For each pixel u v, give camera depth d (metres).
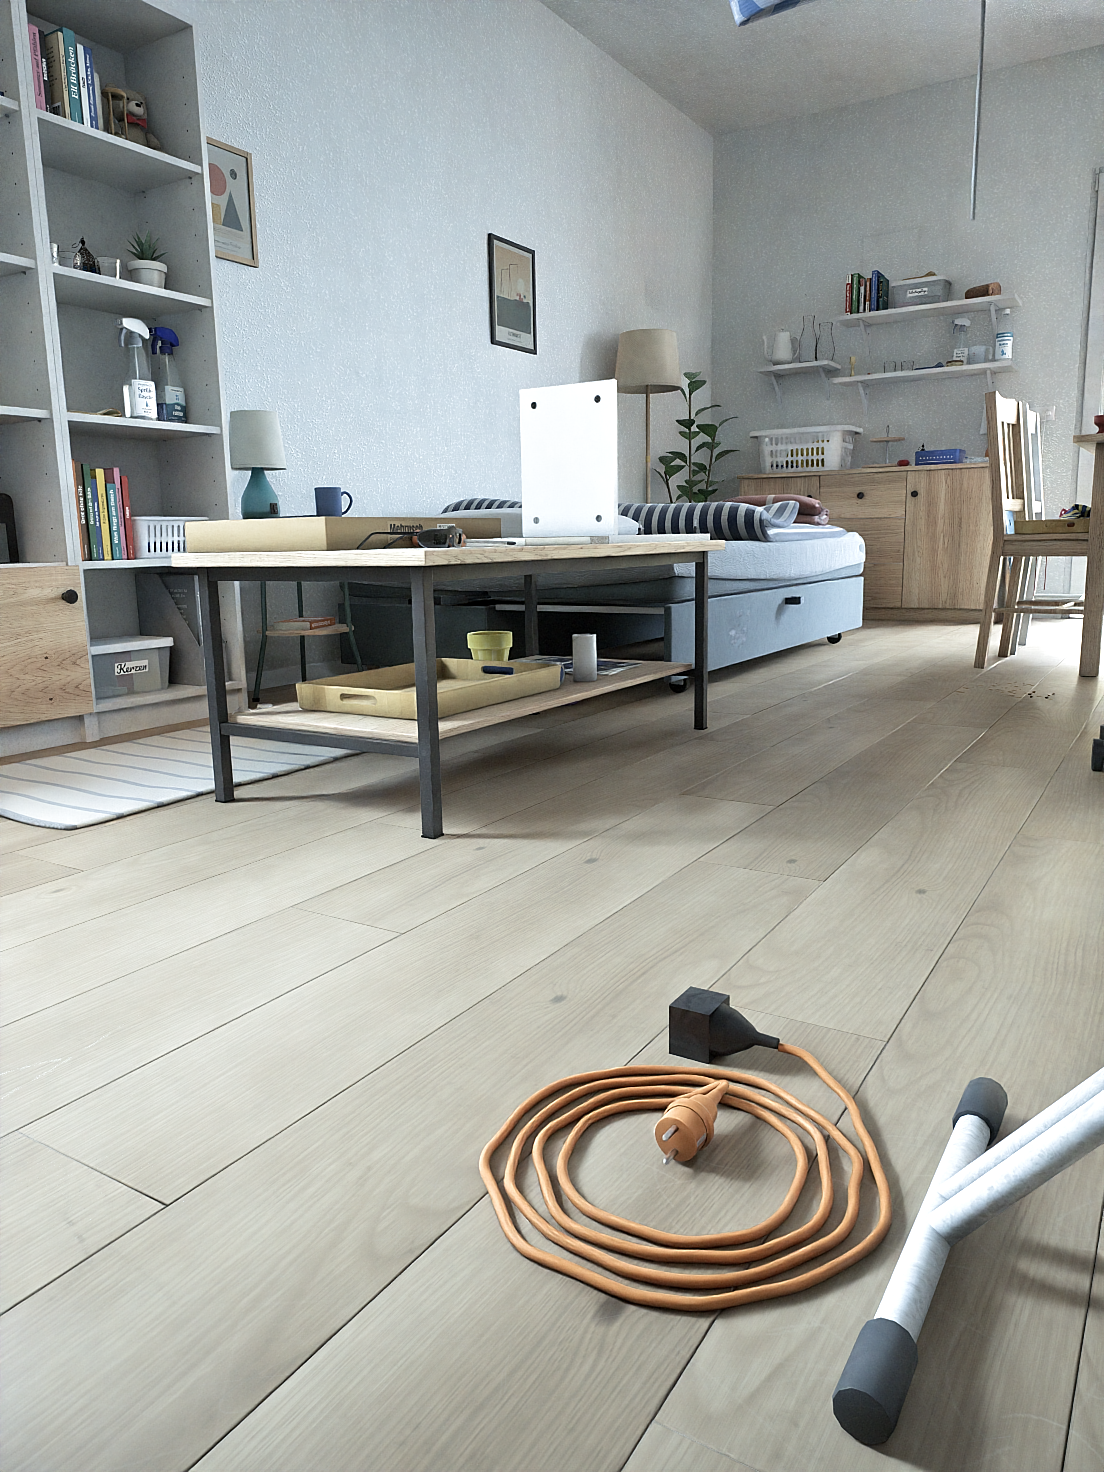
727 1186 0.762
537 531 2.169
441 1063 0.950
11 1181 0.786
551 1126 0.831
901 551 5.421
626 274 5.281
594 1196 0.754
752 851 1.566
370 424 3.776
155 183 2.775
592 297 5.018
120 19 2.605
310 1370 0.601
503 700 1.980
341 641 3.596
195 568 2.975
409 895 1.403
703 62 5.061
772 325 6.009
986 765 2.102
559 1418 0.565
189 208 2.754
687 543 2.312
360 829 1.729
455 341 4.154
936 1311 0.637
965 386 5.517
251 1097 0.899
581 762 2.208
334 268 3.563
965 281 5.435
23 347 2.427
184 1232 0.724
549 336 4.727
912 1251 0.649
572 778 2.063
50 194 2.651
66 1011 1.073
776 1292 0.647
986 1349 0.606
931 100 5.381
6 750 2.400
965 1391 0.577
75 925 1.318
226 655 2.928
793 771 2.084
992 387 5.390
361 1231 0.721
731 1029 0.931
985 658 3.552
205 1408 0.576
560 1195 0.756
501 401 4.452
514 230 4.433
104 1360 0.612
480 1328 0.630
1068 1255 0.683
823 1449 0.543
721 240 6.086
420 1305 0.650
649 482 5.226
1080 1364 0.594
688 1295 0.654
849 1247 0.695
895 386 5.705
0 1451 0.551
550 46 4.550
